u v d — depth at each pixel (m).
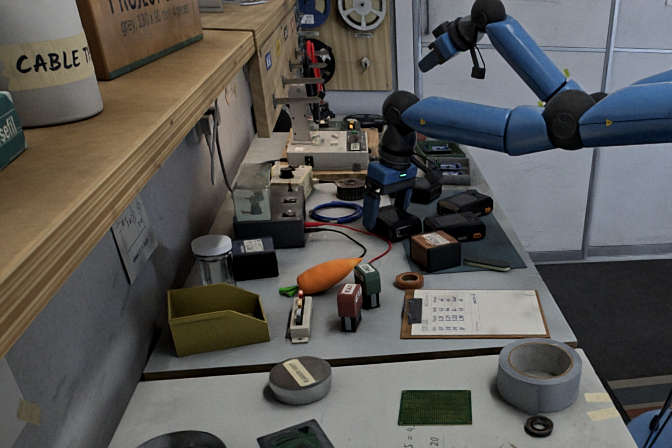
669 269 3.278
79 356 0.700
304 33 2.459
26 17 0.282
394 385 0.836
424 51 2.620
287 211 1.192
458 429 0.767
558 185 3.060
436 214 1.367
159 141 0.321
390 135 1.145
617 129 0.990
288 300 1.014
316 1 2.367
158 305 0.969
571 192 3.094
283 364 0.817
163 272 1.003
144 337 0.901
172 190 1.079
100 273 0.769
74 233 0.221
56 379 0.646
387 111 1.126
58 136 0.292
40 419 0.611
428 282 1.095
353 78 2.581
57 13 0.293
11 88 0.288
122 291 0.833
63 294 0.673
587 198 3.129
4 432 0.549
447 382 0.848
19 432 0.572
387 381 0.842
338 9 2.442
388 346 0.915
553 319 1.009
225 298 0.939
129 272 0.851
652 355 2.558
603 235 3.301
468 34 1.362
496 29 1.329
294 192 1.282
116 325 0.806
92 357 0.732
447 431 0.762
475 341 0.940
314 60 1.124
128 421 0.746
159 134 0.322
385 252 1.183
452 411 0.793
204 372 0.848
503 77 2.743
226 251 0.946
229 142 1.571
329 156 1.518
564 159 2.998
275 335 0.923
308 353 0.888
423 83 2.684
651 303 2.944
